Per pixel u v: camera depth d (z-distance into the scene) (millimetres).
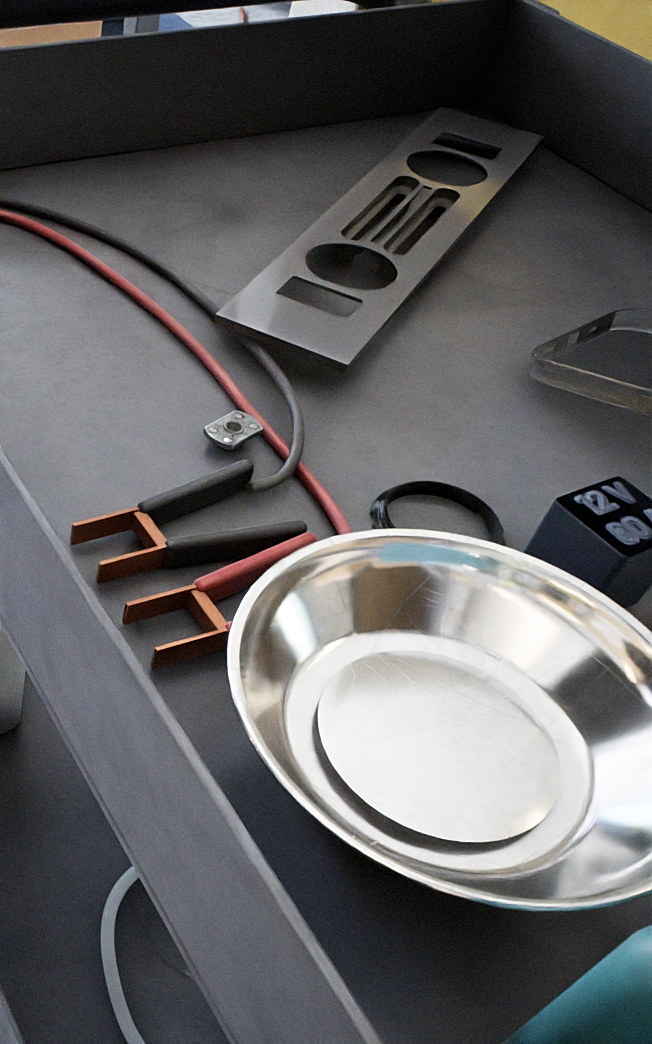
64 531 311
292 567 253
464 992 222
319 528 317
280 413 354
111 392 358
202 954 216
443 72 514
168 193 456
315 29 470
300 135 502
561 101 491
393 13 480
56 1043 482
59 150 466
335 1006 169
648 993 150
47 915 524
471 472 338
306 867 240
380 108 516
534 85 502
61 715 260
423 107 525
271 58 473
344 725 242
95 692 233
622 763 236
